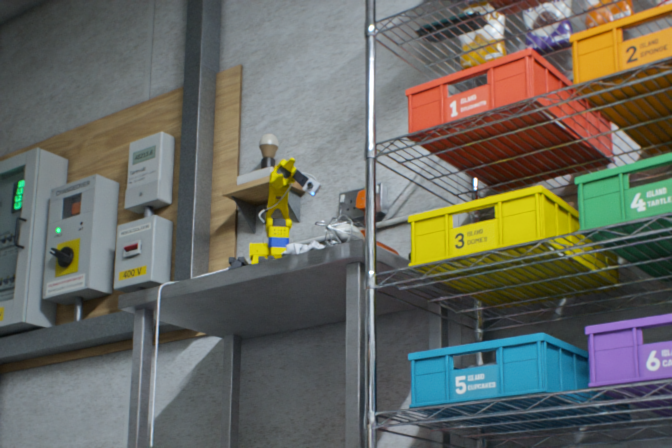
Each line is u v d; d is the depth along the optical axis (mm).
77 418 3537
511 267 2182
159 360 3351
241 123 3349
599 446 2396
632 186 2481
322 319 2882
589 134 2341
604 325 1934
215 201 3329
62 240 3605
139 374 2741
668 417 2168
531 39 2478
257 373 3083
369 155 2319
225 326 2969
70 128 3911
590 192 2019
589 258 2249
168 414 3274
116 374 3463
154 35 3719
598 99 2117
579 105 2331
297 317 2864
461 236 2173
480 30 2611
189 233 3261
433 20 2956
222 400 3023
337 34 3173
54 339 3562
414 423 2115
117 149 3692
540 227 2068
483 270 2231
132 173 3509
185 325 2962
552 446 2432
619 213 1971
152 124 3603
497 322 2592
